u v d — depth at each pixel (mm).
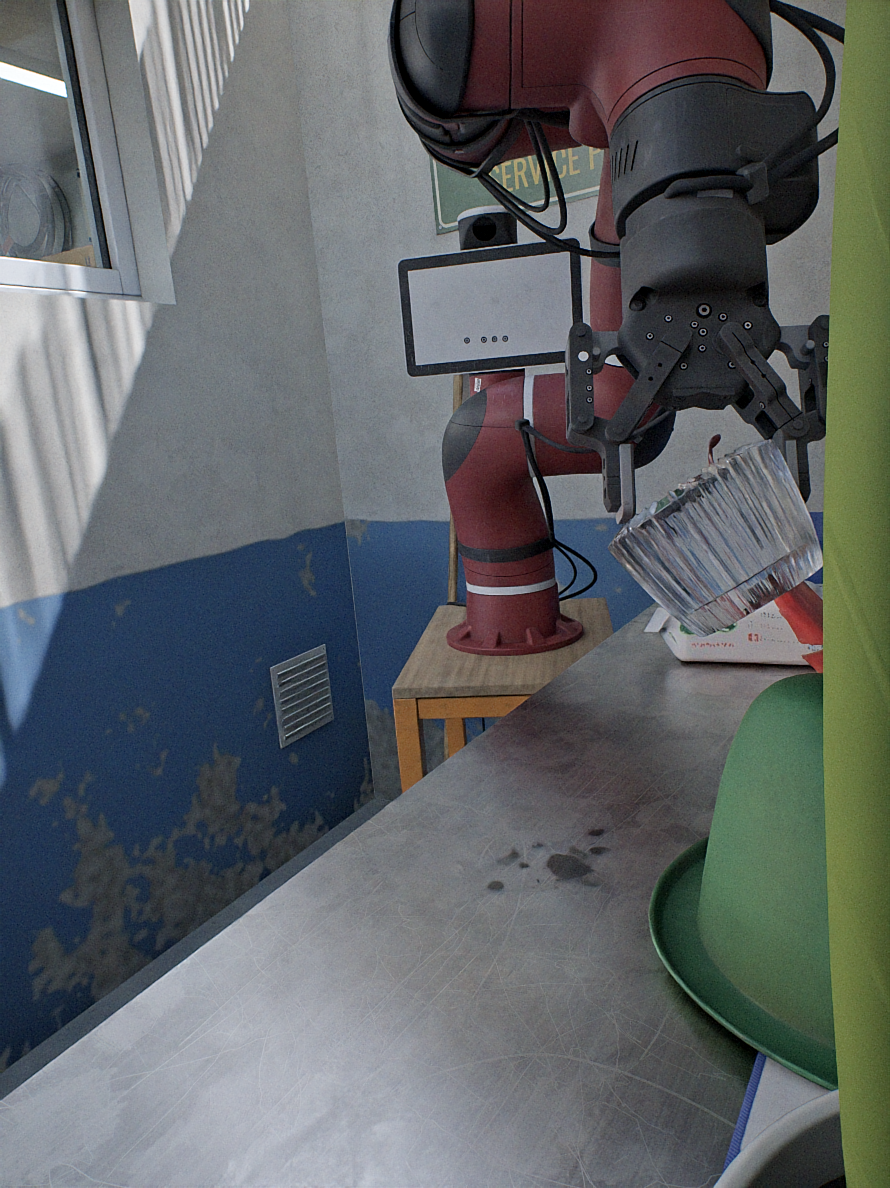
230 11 1966
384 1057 387
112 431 1742
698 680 836
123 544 1776
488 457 1131
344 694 2433
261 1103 368
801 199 462
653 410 1059
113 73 1805
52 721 1657
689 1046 379
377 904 505
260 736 2148
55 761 1667
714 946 425
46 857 1662
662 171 440
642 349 447
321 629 2332
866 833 93
